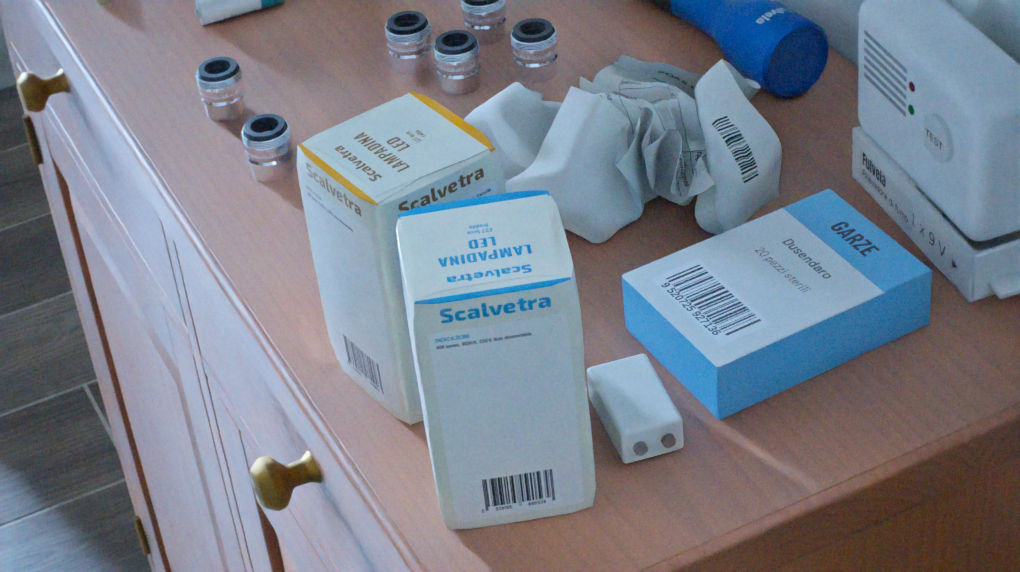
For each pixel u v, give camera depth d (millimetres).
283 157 1016
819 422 845
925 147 887
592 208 945
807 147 1003
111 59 1134
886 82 913
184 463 1431
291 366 906
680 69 1006
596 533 806
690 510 812
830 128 1014
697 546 796
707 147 956
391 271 816
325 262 859
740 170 946
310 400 887
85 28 1165
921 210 917
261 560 1255
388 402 870
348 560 1005
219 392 1179
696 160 990
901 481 826
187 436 1371
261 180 1022
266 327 930
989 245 921
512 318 753
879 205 960
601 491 825
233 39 1138
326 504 1006
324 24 1141
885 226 947
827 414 849
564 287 750
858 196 967
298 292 948
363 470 848
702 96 966
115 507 2097
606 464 837
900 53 891
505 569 795
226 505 1307
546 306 752
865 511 825
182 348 1248
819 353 861
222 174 1032
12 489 2132
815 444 835
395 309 827
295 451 1031
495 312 750
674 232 958
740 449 837
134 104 1094
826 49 1033
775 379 855
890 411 846
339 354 895
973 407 843
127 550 2045
